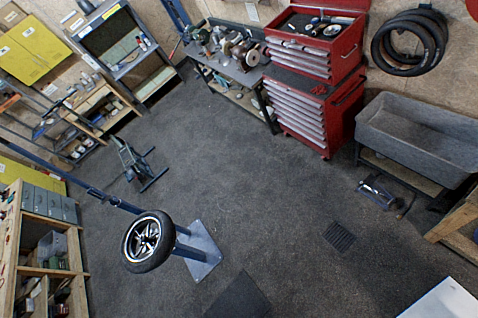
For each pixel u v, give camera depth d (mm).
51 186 3594
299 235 2047
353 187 2088
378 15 1369
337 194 2111
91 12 3378
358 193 2043
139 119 4309
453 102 1398
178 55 4664
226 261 2180
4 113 3531
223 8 2711
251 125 3044
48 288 2619
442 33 1098
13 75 3181
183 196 2837
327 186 2189
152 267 1494
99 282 2631
